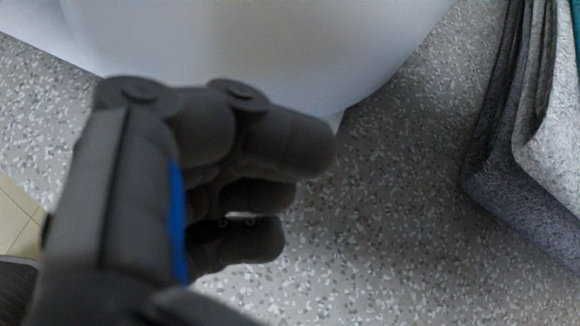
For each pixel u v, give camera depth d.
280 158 0.060
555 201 0.194
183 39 0.145
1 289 0.685
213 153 0.055
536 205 0.196
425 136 0.243
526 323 0.207
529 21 0.252
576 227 0.193
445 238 0.218
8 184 1.001
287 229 0.202
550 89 0.186
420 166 0.234
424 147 0.240
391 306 0.197
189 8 0.128
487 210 0.232
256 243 0.090
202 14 0.130
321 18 0.134
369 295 0.197
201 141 0.051
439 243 0.216
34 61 0.208
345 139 0.230
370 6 0.133
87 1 0.142
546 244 0.204
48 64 0.210
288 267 0.195
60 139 0.195
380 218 0.215
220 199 0.086
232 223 0.093
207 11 0.128
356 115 0.238
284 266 0.195
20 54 0.208
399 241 0.212
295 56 0.155
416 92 0.256
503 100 0.238
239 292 0.185
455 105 0.259
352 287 0.197
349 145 0.229
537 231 0.202
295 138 0.059
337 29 0.142
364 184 0.221
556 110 0.160
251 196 0.085
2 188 0.991
